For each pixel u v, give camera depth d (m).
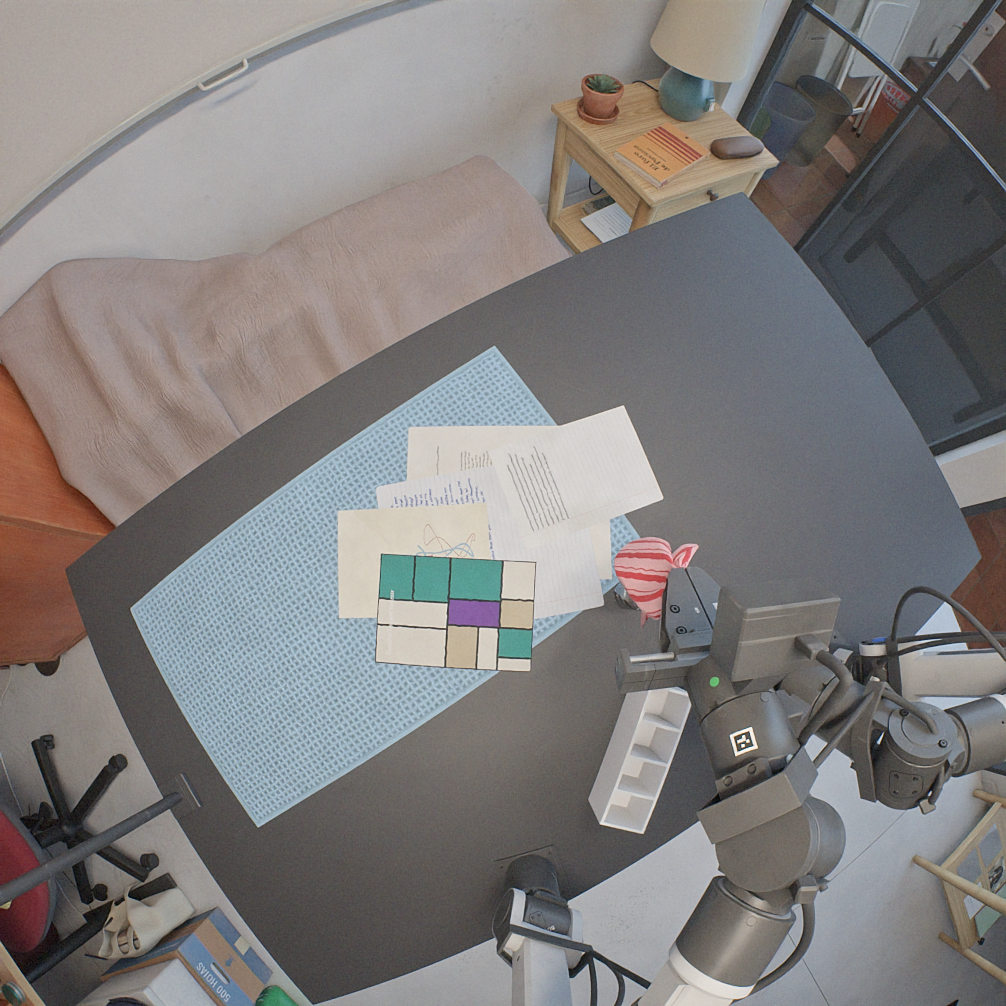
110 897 1.192
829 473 0.701
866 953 1.191
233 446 0.694
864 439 0.712
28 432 0.780
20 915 0.703
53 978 1.095
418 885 0.606
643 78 1.098
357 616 0.658
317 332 0.949
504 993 1.192
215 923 1.146
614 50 0.960
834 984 1.173
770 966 1.198
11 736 1.265
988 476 0.930
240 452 0.693
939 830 1.263
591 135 0.959
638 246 0.754
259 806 0.615
